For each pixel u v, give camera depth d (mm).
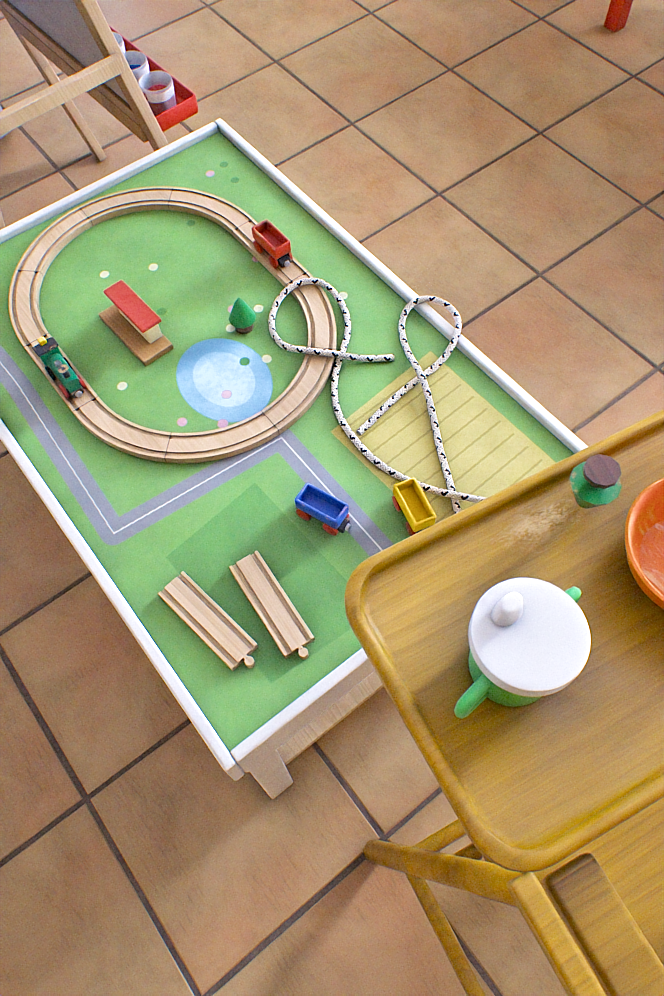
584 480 606
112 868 1214
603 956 505
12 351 1123
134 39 2247
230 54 2196
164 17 2289
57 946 1167
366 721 1306
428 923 1163
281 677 883
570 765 547
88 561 947
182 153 1315
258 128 2042
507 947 1146
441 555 626
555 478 647
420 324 1121
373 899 1181
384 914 1171
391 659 585
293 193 1245
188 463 1023
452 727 562
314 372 1072
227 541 967
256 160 1286
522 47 2163
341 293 1155
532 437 1023
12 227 1227
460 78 2113
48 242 1209
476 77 2109
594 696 569
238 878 1201
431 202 1890
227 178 1282
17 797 1269
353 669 873
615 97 2048
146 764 1286
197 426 1050
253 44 2217
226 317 1140
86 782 1276
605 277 1756
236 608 924
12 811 1259
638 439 667
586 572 615
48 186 1963
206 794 1260
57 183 1967
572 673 496
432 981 1129
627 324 1690
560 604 518
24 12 1518
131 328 1121
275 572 944
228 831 1233
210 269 1187
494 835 524
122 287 1100
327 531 962
